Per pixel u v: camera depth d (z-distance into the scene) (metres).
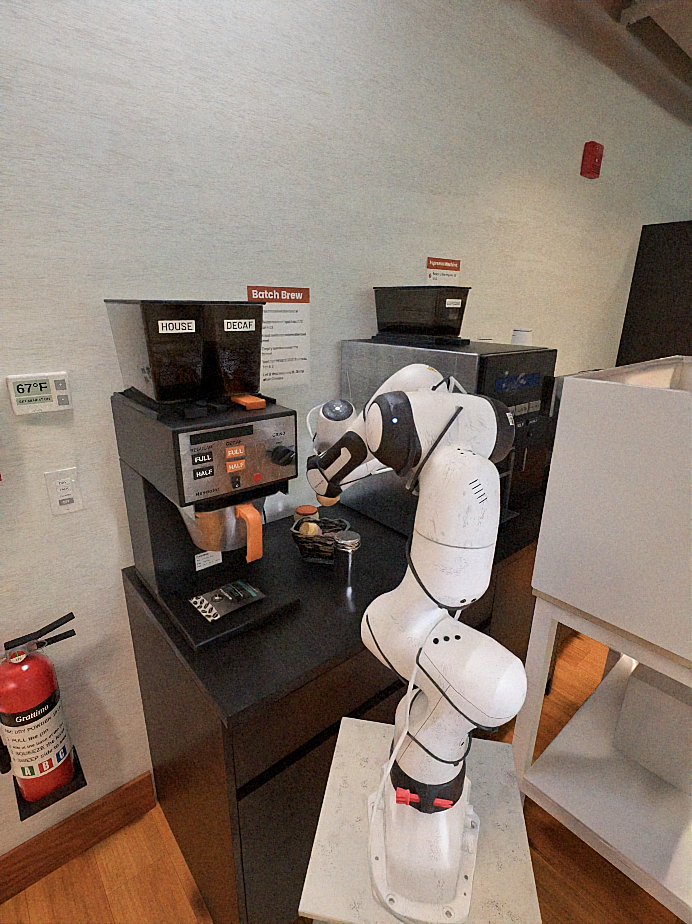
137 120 1.085
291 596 1.160
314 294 1.508
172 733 1.232
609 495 1.089
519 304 2.257
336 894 0.689
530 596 1.675
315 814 1.166
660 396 0.973
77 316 1.107
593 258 2.601
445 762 0.680
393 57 1.473
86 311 1.116
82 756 1.399
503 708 0.592
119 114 1.060
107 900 1.349
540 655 1.335
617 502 1.079
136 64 1.057
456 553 0.593
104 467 1.232
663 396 0.969
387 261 1.667
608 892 1.384
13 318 1.031
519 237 2.123
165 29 1.075
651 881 1.221
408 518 1.489
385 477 1.535
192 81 1.136
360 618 1.133
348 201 1.501
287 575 1.307
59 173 1.018
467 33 1.637
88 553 1.261
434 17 1.533
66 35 0.969
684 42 2.328
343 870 0.719
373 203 1.565
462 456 0.599
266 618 1.098
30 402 1.070
